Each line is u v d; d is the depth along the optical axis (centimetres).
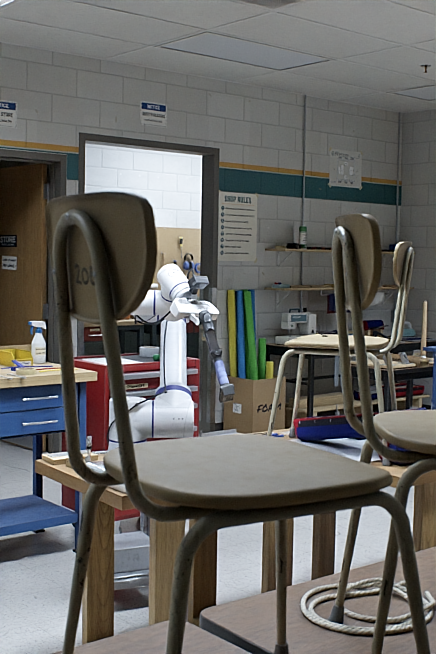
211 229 754.6
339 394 809.7
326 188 835.0
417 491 342.2
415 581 127.7
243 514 115.0
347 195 853.0
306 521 517.7
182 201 1051.3
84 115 670.2
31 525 437.3
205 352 765.4
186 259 1056.3
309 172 819.8
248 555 456.1
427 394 884.7
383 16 545.3
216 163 750.7
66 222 118.5
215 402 766.7
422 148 879.9
